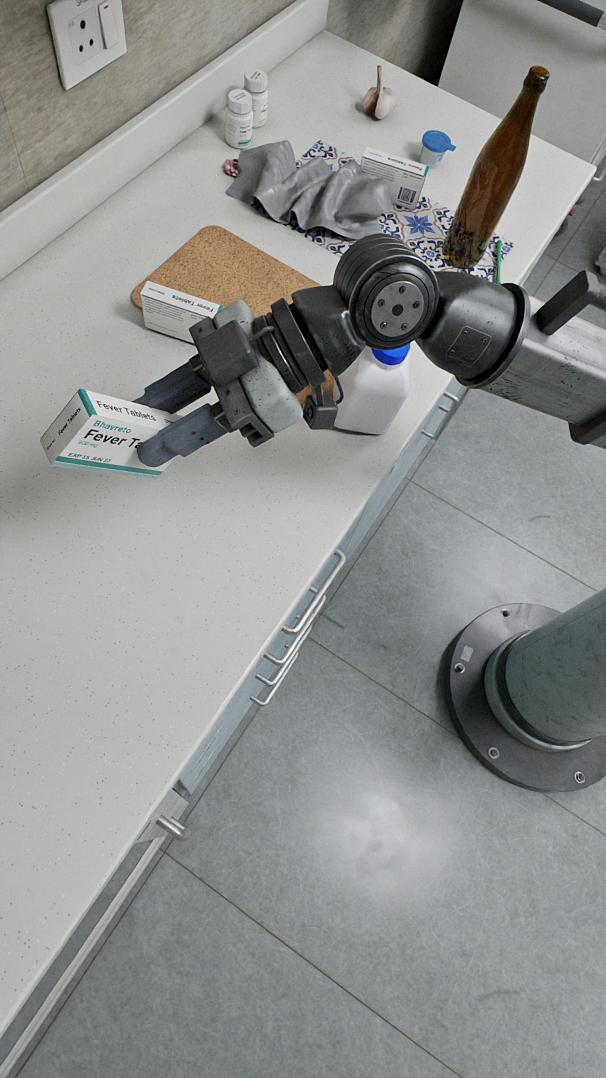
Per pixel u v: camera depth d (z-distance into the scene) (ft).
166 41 2.950
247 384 1.491
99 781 1.975
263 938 4.363
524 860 4.783
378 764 4.945
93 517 2.356
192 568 2.317
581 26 4.690
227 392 1.506
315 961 4.344
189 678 2.143
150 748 2.033
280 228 3.146
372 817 4.775
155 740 2.046
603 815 4.996
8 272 2.786
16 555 2.256
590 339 1.676
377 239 1.472
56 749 2.000
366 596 5.546
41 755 1.987
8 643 2.122
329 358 1.497
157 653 2.167
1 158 2.531
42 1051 3.968
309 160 3.388
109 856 1.893
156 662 2.153
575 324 1.671
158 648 2.174
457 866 4.706
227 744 4.869
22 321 2.703
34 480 2.391
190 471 2.492
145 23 2.787
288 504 2.483
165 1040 4.065
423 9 5.179
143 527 2.363
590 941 4.607
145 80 2.968
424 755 5.019
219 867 4.511
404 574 5.685
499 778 5.016
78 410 1.444
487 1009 4.351
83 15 2.458
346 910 4.495
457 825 4.828
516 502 6.171
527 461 6.402
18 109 2.479
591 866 4.825
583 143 5.260
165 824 2.807
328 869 4.590
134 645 2.169
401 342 1.499
